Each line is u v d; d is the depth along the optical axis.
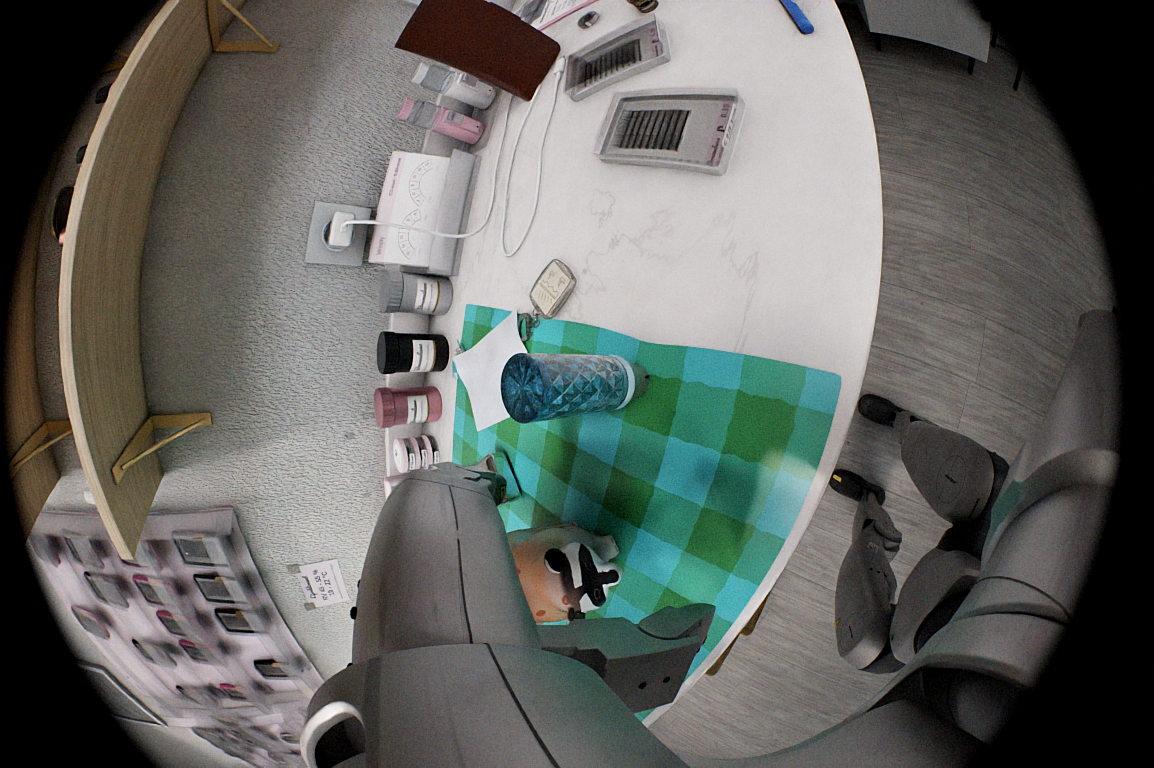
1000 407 0.316
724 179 0.157
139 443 0.143
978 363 0.382
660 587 0.200
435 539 0.063
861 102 0.082
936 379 0.499
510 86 0.253
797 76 0.104
